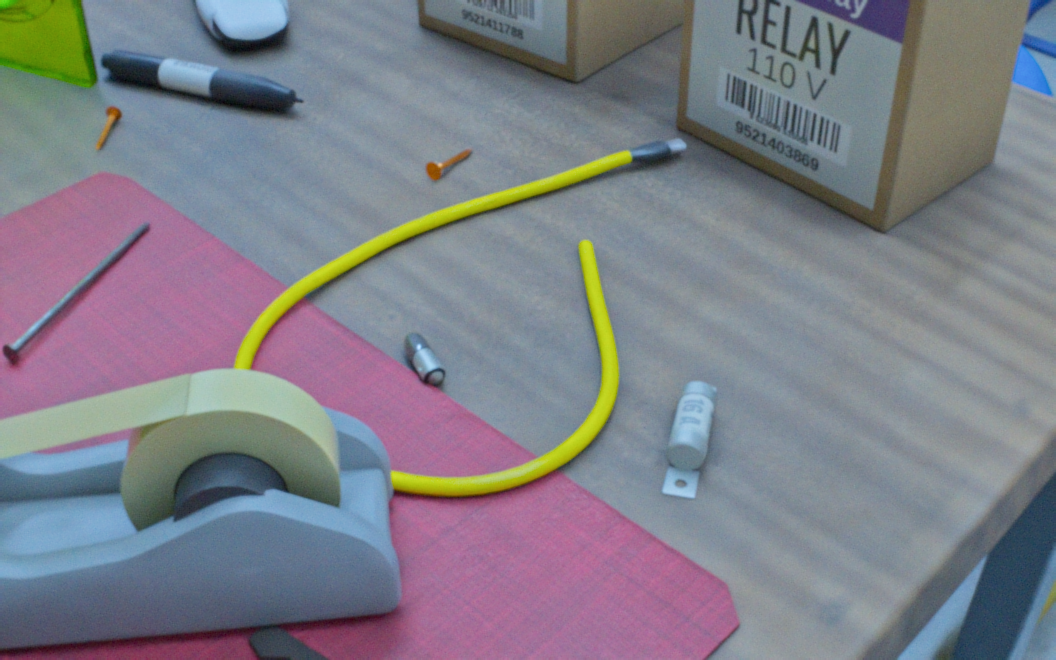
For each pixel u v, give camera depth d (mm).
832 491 426
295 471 363
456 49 697
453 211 554
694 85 602
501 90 658
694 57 593
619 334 495
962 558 418
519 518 414
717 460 439
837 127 544
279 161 601
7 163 604
